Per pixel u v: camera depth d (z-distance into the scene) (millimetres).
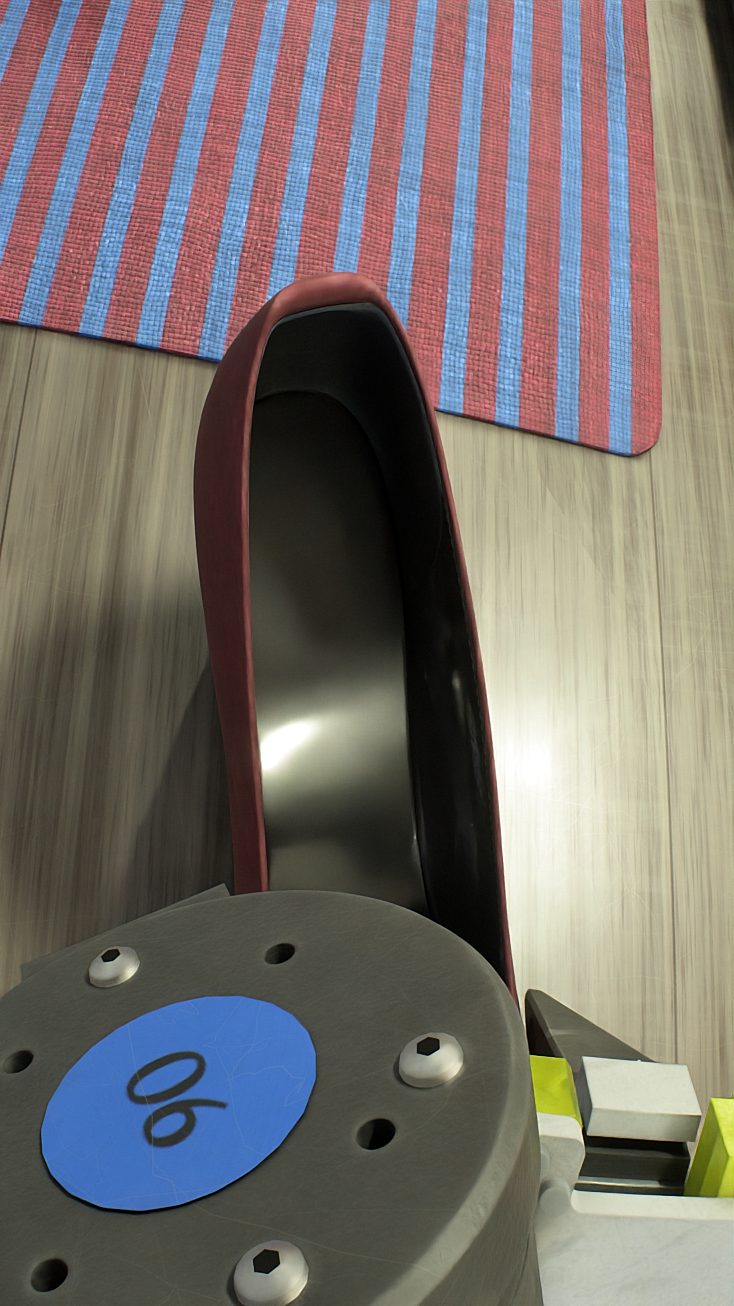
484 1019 90
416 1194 76
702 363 396
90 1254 76
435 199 398
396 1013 94
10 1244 78
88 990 106
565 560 362
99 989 106
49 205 374
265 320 222
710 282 409
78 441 349
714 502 378
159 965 107
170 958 108
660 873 333
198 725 327
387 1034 92
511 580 356
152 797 318
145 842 314
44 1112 91
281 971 102
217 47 408
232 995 101
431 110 412
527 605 355
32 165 378
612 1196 194
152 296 368
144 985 105
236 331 368
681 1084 218
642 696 351
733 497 380
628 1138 217
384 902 109
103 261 370
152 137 389
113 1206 80
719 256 414
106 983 106
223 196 385
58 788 315
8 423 348
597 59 436
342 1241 73
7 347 356
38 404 352
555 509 367
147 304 367
